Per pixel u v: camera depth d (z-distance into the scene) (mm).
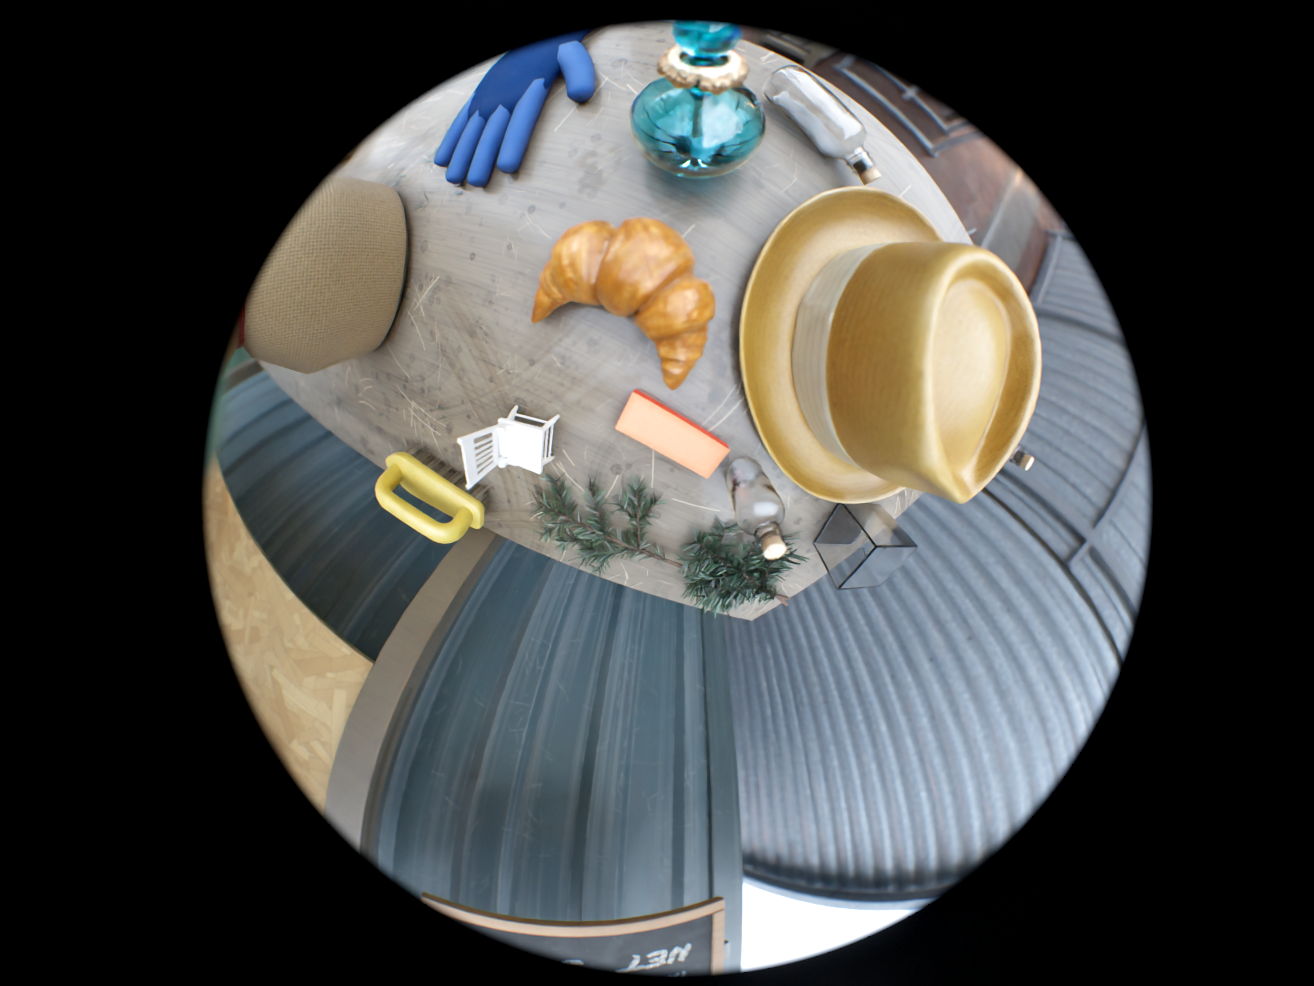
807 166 61
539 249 104
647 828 197
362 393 141
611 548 269
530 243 100
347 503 251
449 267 96
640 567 315
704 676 490
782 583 344
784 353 150
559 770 230
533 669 330
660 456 211
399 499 156
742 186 80
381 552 269
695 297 101
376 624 203
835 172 59
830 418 140
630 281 92
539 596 440
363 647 164
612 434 198
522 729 246
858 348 90
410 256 76
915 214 55
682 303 102
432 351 136
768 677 1336
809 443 196
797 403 172
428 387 156
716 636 591
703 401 180
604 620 497
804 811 563
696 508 249
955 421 78
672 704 420
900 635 778
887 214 66
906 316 59
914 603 785
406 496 381
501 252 99
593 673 396
